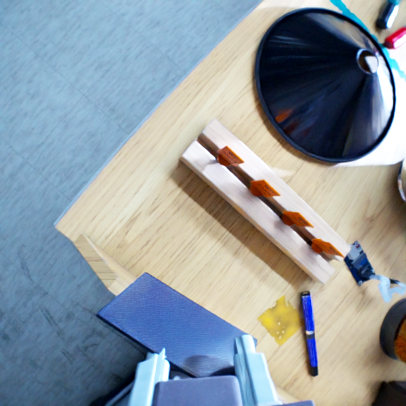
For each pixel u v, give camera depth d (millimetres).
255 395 162
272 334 476
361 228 497
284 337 479
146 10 1266
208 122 452
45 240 1226
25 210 1210
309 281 484
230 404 115
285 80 439
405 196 467
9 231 1200
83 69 1232
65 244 1240
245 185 459
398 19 506
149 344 210
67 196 1237
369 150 489
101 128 1252
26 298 1217
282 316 478
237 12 1332
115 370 1283
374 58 496
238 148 429
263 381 173
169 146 444
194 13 1301
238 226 463
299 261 448
